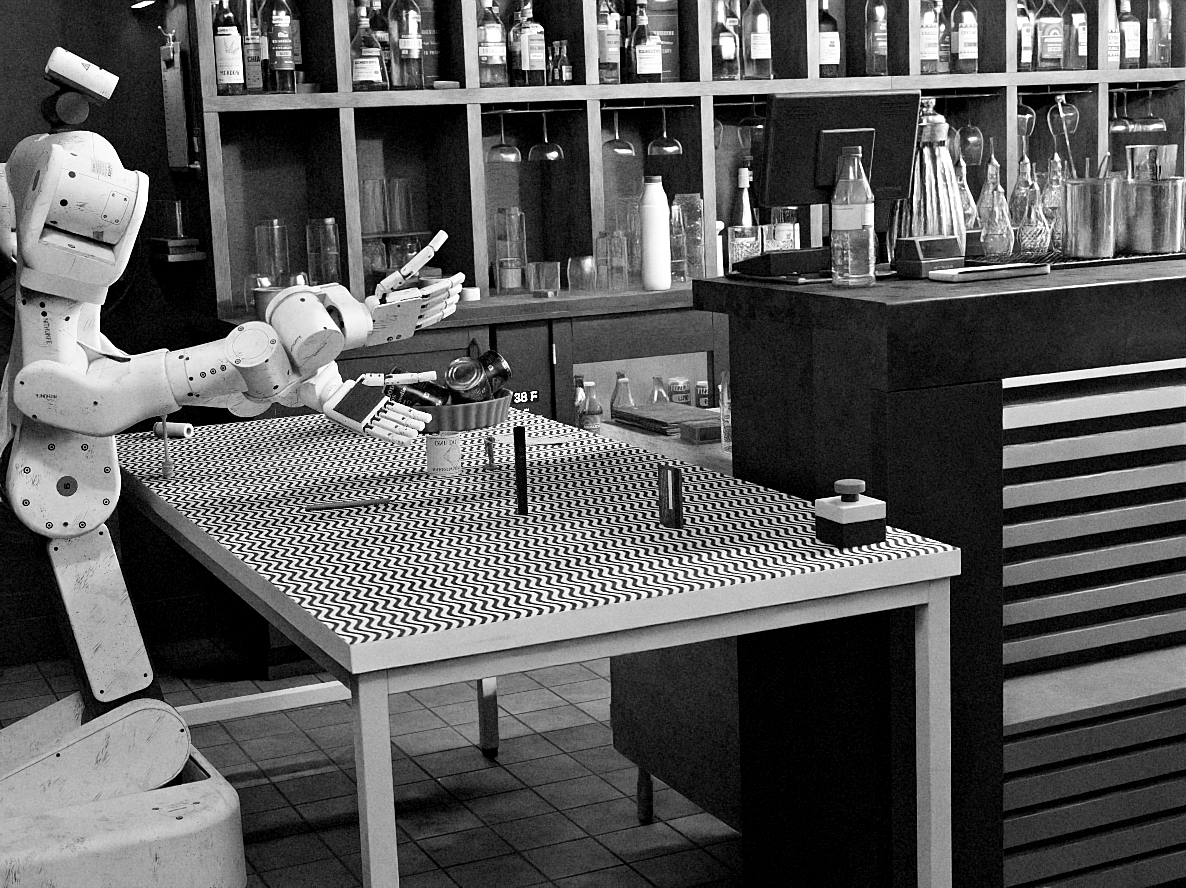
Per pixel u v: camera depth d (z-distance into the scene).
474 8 4.708
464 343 4.607
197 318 4.742
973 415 2.623
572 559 2.389
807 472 2.771
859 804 2.736
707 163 5.050
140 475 3.122
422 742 4.075
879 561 2.312
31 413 2.509
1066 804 2.816
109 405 2.520
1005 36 5.414
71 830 2.596
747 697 3.021
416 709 4.311
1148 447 2.993
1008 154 5.470
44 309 2.468
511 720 4.202
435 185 5.008
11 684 4.643
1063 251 3.036
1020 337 2.637
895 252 3.030
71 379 2.494
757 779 3.019
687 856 3.382
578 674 4.536
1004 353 2.629
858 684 2.703
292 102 4.541
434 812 3.652
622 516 2.640
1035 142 5.872
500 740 4.068
